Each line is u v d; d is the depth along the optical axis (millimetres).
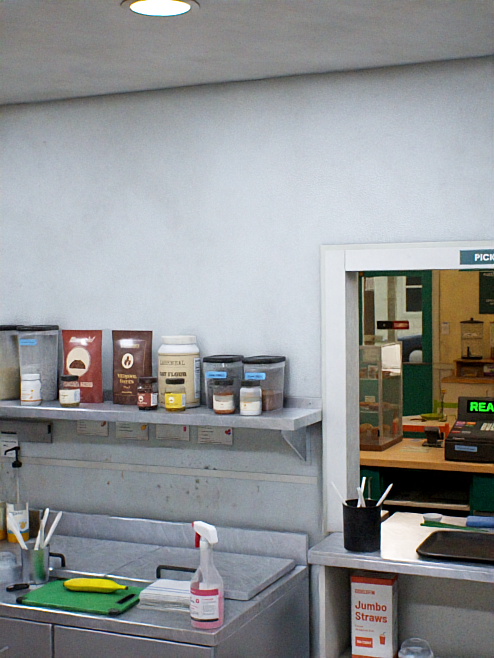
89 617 2781
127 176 3503
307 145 3235
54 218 3630
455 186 3051
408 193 3110
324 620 3013
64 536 3565
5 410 3440
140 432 3518
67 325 3626
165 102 3433
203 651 2644
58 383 3651
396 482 5457
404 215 3117
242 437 3367
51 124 3619
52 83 3319
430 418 7895
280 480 3316
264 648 2934
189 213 3413
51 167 3627
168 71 3155
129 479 3548
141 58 2973
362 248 3159
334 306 3203
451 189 3056
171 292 3452
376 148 3144
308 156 3235
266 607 2951
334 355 3210
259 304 3323
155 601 2819
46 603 2861
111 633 2756
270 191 3292
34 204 3662
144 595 2826
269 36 2729
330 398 3221
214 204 3374
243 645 2797
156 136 3452
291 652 3131
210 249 3387
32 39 2732
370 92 3145
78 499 3636
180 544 3431
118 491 3568
